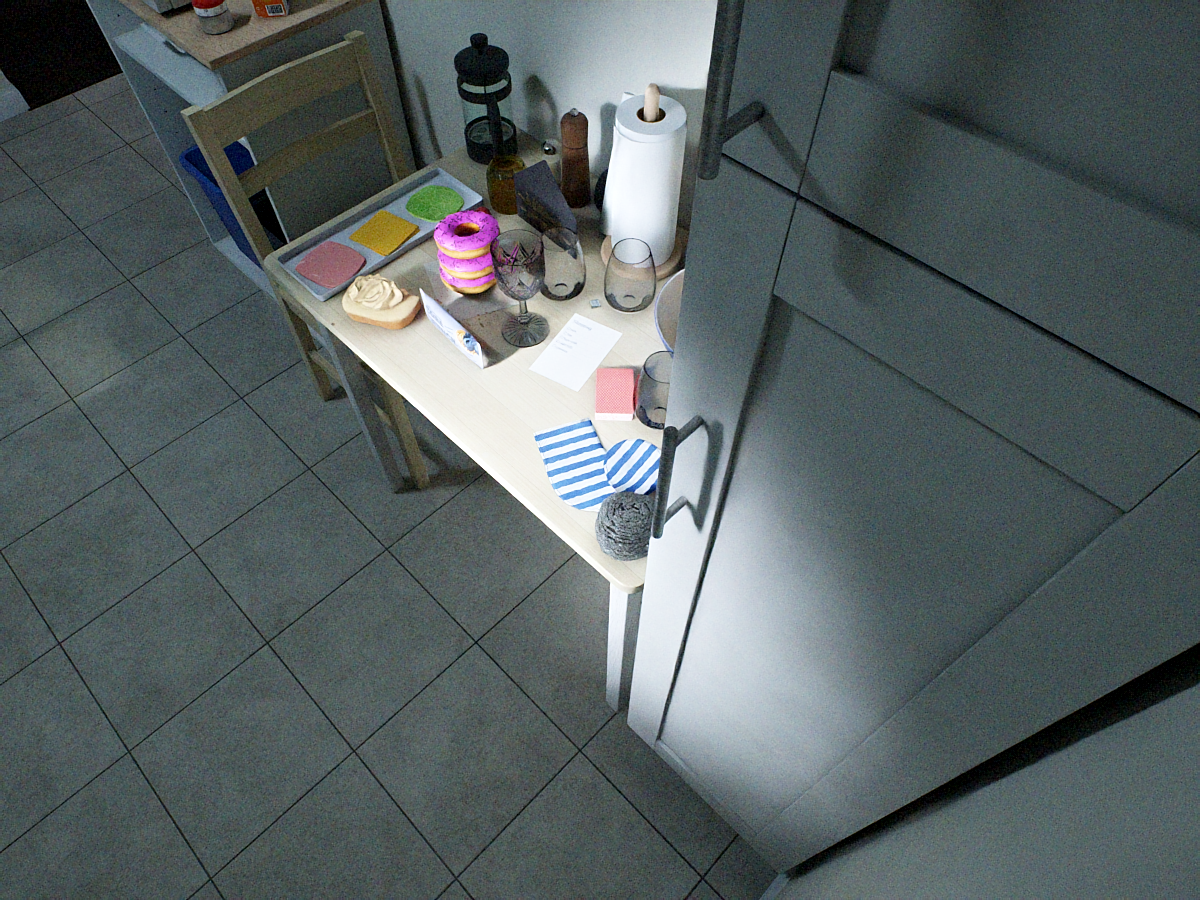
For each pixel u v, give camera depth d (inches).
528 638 68.73
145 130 112.00
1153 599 16.35
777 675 33.65
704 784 53.62
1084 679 19.35
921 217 14.86
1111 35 11.22
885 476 20.63
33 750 63.63
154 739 64.05
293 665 67.50
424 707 65.38
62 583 72.00
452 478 78.22
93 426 82.24
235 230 90.43
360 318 49.07
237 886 58.01
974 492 18.64
